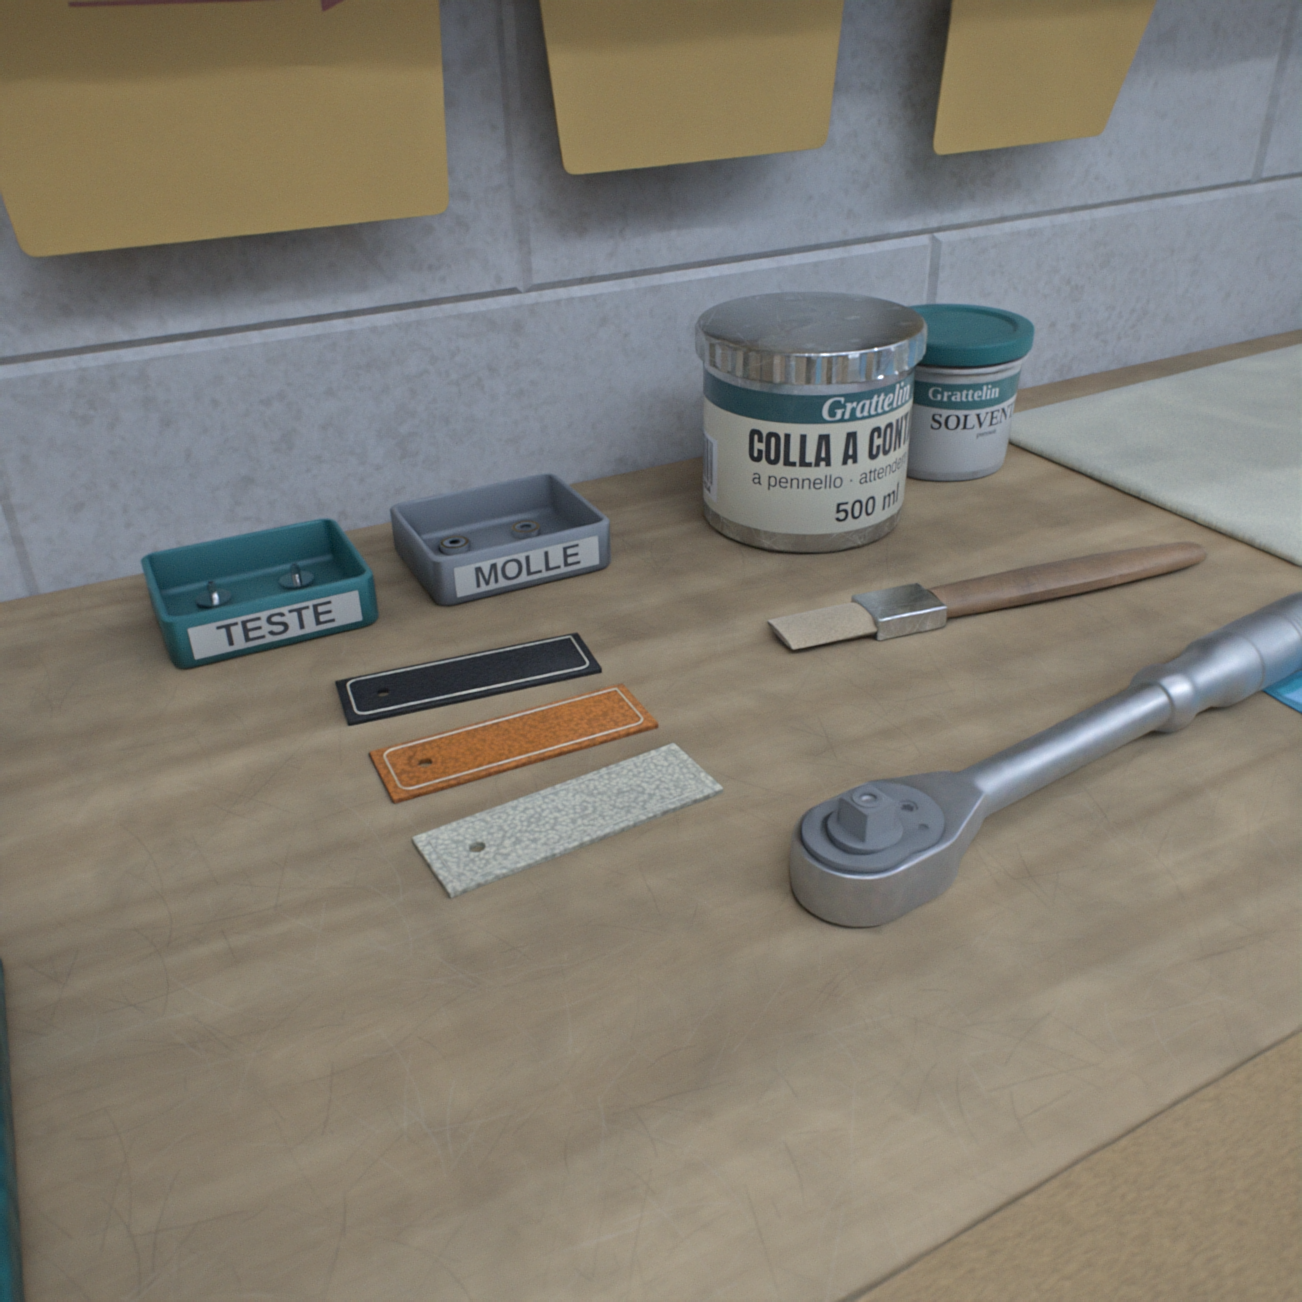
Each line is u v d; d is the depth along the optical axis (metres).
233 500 0.589
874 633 0.506
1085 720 0.415
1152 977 0.344
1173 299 0.811
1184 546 0.552
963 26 0.615
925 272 0.712
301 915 0.373
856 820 0.360
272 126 0.495
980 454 0.642
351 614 0.519
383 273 0.573
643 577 0.562
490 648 0.509
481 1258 0.276
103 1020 0.339
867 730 0.451
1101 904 0.369
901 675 0.484
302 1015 0.338
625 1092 0.313
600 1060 0.322
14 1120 0.311
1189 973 0.345
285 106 0.494
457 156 0.565
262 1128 0.307
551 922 0.367
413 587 0.558
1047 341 0.777
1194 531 0.591
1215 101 0.752
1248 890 0.374
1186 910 0.367
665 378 0.665
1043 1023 0.330
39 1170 0.299
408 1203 0.288
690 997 0.341
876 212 0.679
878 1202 0.285
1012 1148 0.297
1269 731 0.445
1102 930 0.360
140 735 0.459
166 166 0.485
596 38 0.537
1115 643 0.502
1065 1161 0.294
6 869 0.395
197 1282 0.273
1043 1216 0.277
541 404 0.639
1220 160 0.775
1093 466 0.651
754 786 0.423
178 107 0.478
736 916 0.368
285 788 0.429
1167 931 0.359
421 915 0.371
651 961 0.353
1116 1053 0.321
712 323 0.568
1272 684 0.471
